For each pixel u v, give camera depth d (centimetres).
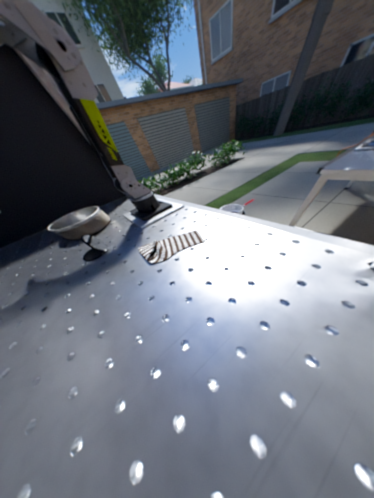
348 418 10.5
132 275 27.9
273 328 15.8
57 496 10.8
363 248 20.9
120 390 14.8
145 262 30.1
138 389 14.5
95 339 19.7
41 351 20.9
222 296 20.1
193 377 14.2
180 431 11.9
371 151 71.2
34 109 44.7
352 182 156.4
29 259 45.1
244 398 12.4
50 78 41.2
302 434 10.4
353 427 10.1
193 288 22.3
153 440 11.8
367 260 19.1
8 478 12.1
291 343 14.4
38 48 20.2
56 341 20.9
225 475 9.9
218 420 11.8
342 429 10.2
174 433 11.8
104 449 12.0
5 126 43.5
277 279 20.1
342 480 8.9
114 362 16.9
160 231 39.6
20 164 49.9
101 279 29.2
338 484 8.8
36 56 21.8
